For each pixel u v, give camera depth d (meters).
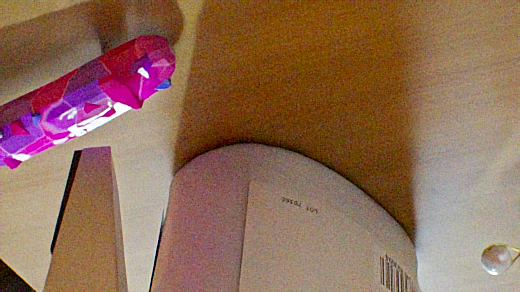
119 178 0.215
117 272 0.126
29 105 0.175
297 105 0.189
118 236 0.143
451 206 0.214
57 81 0.175
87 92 0.170
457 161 0.200
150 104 0.193
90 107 0.171
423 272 0.240
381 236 0.207
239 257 0.176
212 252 0.178
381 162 0.203
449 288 0.246
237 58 0.179
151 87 0.171
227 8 0.169
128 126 0.199
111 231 0.136
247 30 0.173
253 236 0.179
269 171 0.193
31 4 0.171
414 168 0.203
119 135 0.202
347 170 0.206
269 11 0.169
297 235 0.183
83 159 0.159
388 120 0.191
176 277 0.179
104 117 0.174
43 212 0.230
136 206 0.224
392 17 0.167
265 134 0.198
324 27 0.171
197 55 0.179
